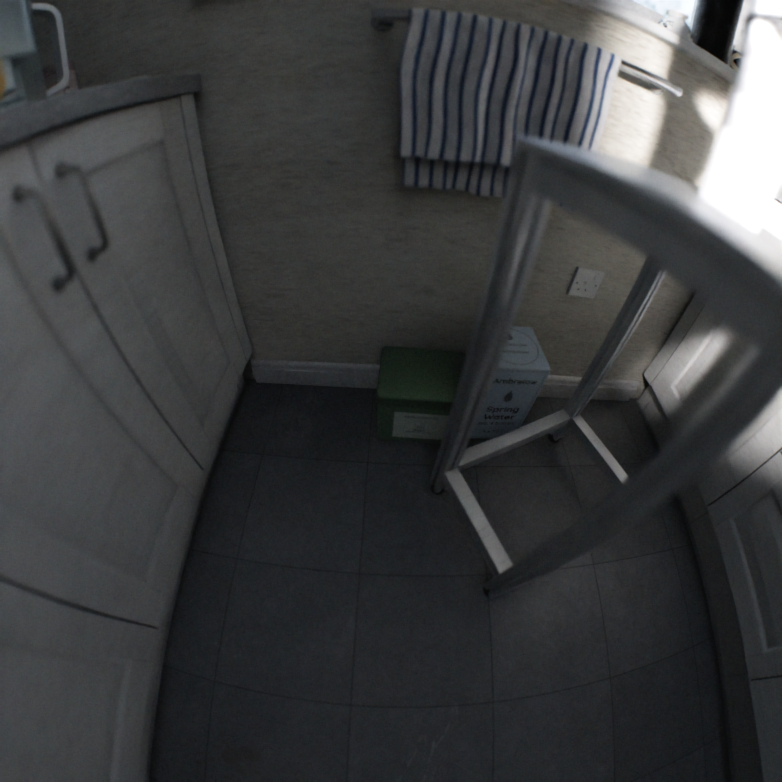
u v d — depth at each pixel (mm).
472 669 571
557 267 764
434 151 520
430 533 792
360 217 703
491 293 432
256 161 601
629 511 282
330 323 933
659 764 321
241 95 491
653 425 1000
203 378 708
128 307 439
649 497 256
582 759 387
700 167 497
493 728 473
